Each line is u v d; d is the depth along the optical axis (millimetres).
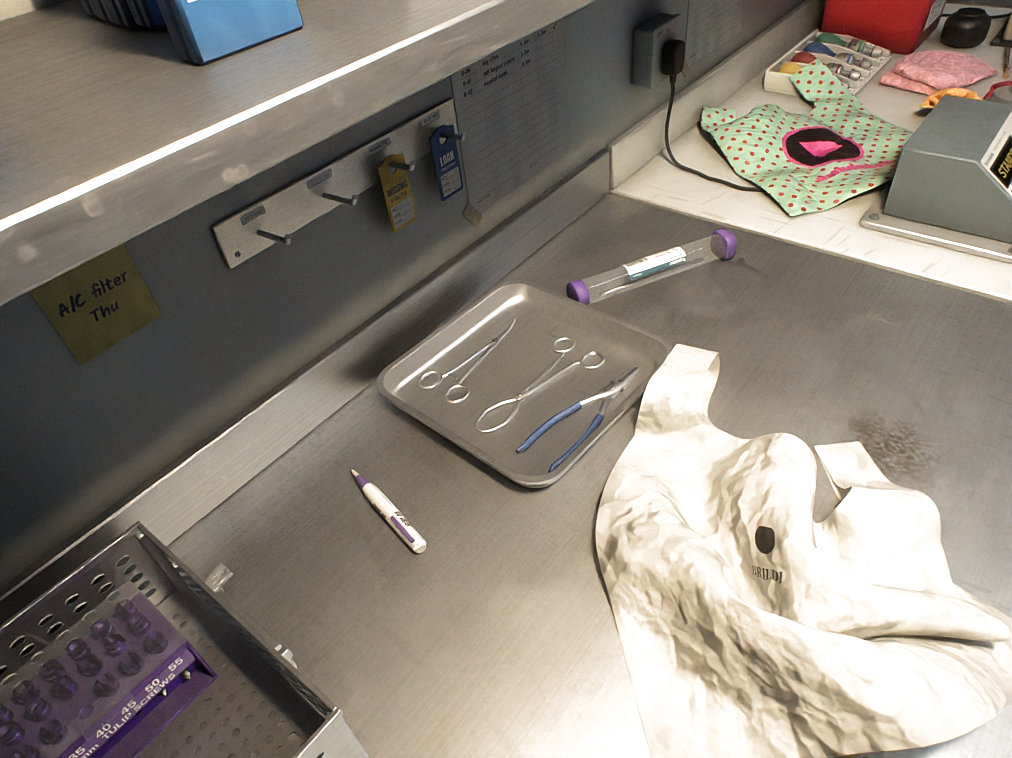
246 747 531
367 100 318
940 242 914
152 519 650
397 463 729
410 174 771
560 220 1021
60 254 240
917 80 1261
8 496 555
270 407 713
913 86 1270
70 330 543
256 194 629
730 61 1279
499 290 893
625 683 538
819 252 934
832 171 1070
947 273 874
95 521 613
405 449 742
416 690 550
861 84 1310
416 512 679
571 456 674
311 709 543
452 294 883
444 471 714
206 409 674
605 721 519
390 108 713
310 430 772
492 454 720
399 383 809
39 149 267
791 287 884
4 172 253
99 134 272
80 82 324
